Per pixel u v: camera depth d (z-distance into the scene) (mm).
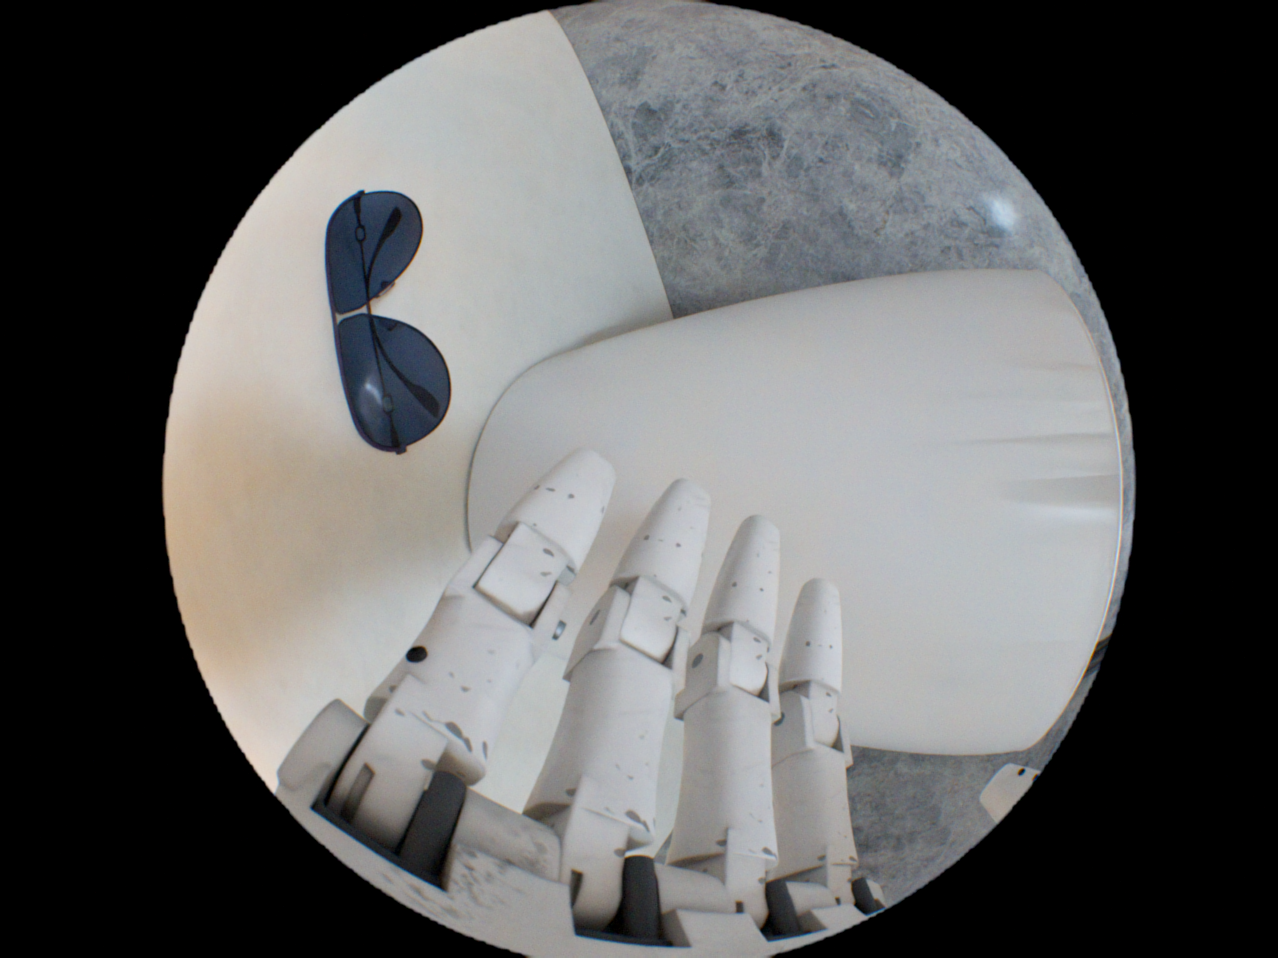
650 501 164
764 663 77
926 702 112
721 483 147
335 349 172
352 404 172
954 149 196
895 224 278
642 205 375
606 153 336
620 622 63
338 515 179
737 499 143
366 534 192
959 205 232
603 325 342
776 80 240
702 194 344
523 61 230
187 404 94
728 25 201
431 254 213
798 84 233
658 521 84
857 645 122
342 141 133
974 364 105
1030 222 187
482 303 247
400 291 200
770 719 65
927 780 363
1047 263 200
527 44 224
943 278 134
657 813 406
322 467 171
